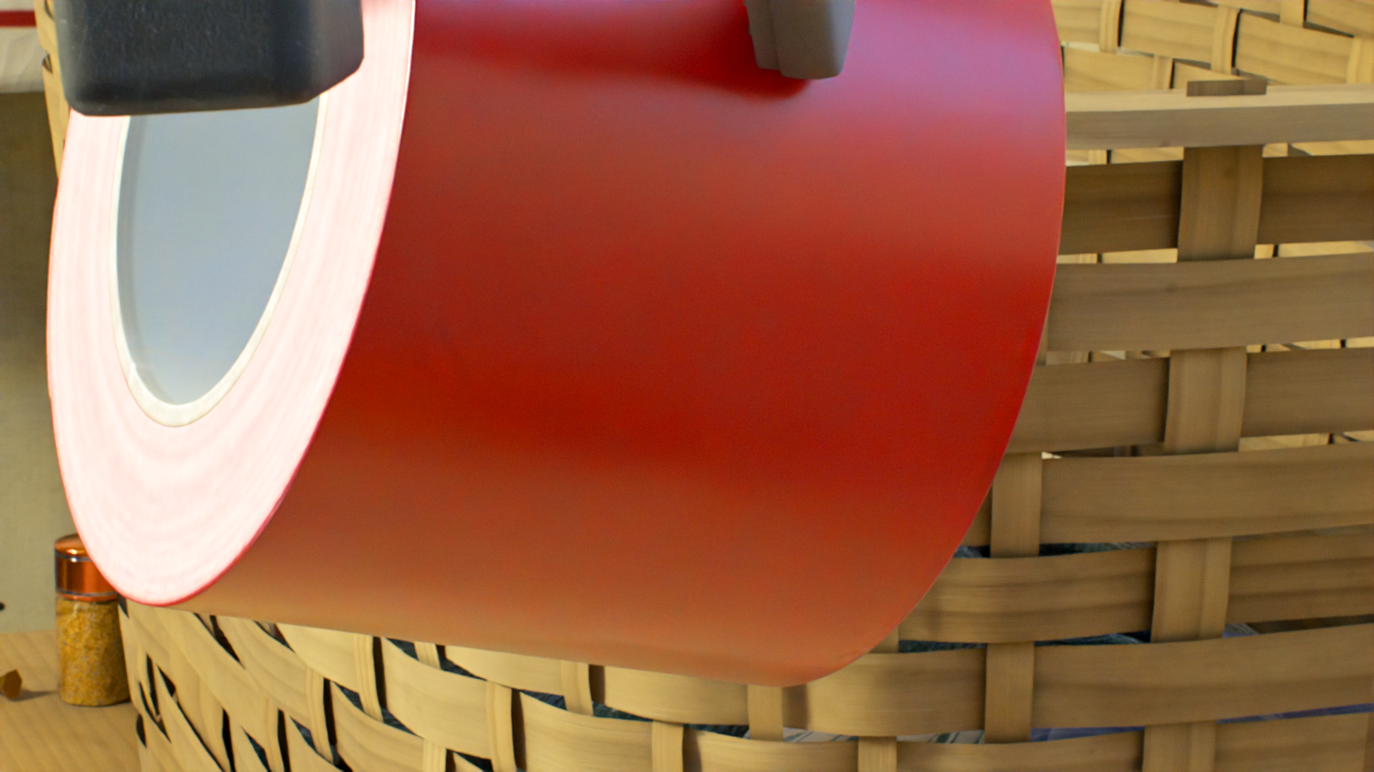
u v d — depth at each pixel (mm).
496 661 777
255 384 533
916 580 562
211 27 348
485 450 522
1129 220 723
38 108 1834
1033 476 735
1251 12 1344
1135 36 1256
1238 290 732
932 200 538
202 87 349
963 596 741
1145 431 739
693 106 522
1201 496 744
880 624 569
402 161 502
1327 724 772
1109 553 745
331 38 354
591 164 514
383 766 824
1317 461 750
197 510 545
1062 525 741
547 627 559
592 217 515
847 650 575
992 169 543
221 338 592
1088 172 716
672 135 520
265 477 524
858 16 539
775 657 576
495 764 789
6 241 1843
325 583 538
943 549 558
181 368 581
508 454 524
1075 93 720
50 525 1880
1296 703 767
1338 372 747
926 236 538
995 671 747
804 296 530
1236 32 1220
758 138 526
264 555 529
